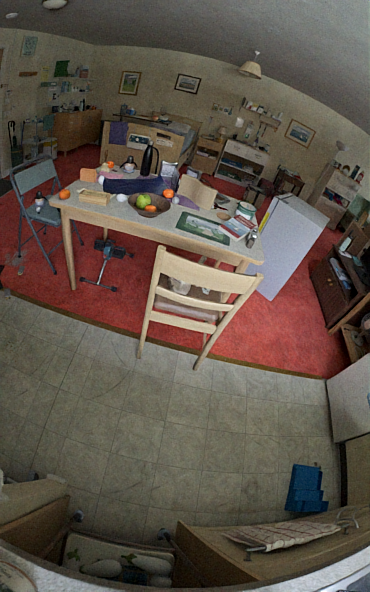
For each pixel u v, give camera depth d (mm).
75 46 2072
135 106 3570
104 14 1067
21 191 1143
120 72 3010
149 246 2127
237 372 1472
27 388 1006
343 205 4114
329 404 1444
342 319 1832
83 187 1161
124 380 1236
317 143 3572
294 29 847
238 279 795
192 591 151
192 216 1206
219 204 1438
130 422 1081
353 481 859
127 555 405
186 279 826
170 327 1582
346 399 1255
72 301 1489
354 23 399
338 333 2041
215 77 3014
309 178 4136
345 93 1759
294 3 486
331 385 1461
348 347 1654
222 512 828
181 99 3417
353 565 148
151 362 1364
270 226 1722
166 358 1411
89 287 1614
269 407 1341
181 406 1222
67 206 998
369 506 523
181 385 1313
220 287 838
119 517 707
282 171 3922
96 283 1623
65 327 1341
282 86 2910
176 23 1346
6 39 880
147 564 366
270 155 3691
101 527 640
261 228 1795
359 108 1979
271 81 2885
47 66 1906
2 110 1719
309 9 487
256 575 215
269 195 4184
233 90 3161
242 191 4053
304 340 1844
